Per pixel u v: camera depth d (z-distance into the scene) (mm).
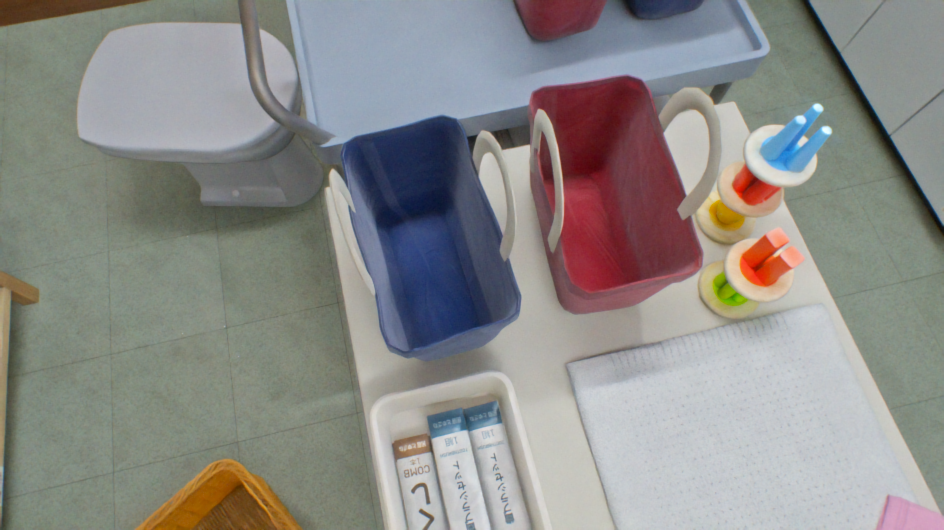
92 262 1664
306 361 1556
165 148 1297
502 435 688
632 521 669
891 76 1645
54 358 1564
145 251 1675
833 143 1786
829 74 1879
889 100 1668
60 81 1892
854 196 1721
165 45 1394
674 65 872
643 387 724
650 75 839
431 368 741
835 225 1687
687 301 771
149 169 1772
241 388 1531
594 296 607
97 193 1744
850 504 675
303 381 1537
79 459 1471
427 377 737
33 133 1821
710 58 877
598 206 821
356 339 756
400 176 754
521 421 668
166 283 1639
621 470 689
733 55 851
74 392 1531
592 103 734
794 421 709
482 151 608
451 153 730
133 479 1453
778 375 729
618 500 677
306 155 1636
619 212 801
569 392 729
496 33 897
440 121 689
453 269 788
